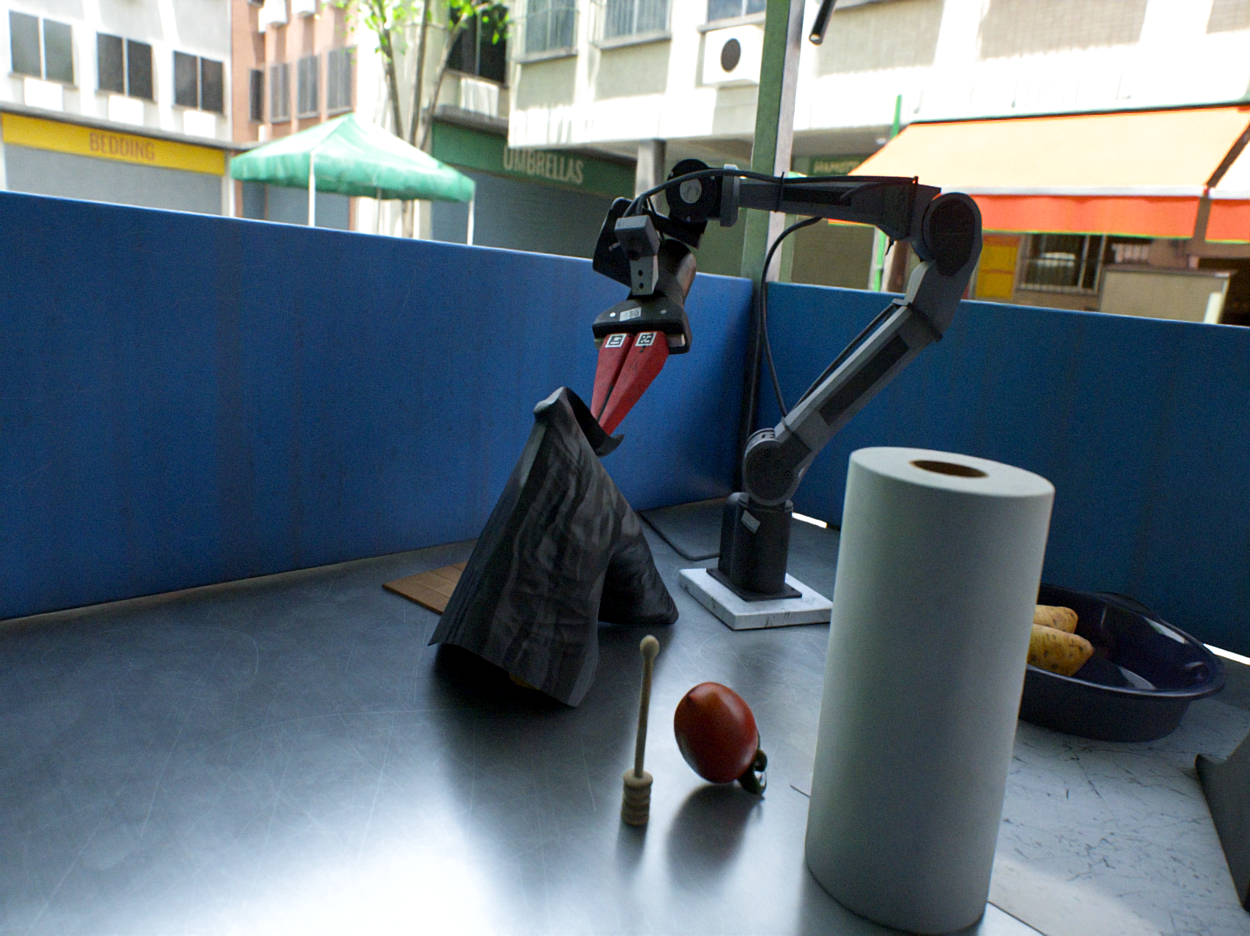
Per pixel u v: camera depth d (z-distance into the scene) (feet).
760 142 4.510
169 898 1.497
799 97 37.489
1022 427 3.660
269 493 2.900
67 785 1.769
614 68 45.616
